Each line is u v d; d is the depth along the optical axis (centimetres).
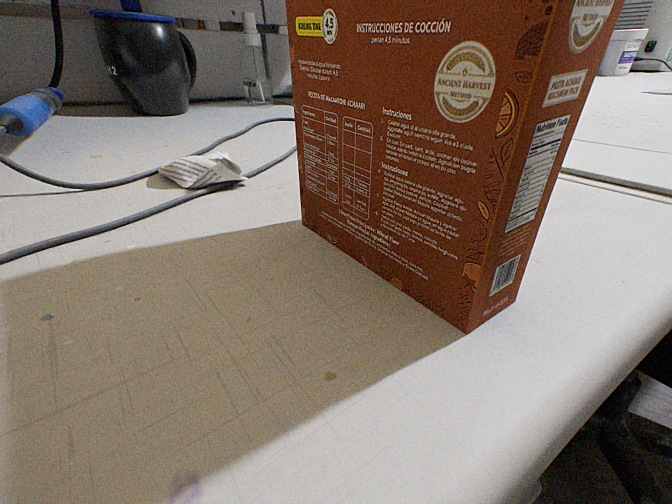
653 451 89.0
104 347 14.3
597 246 21.7
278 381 12.9
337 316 15.8
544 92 10.7
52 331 15.1
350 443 11.0
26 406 12.3
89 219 23.7
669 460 97.5
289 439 11.1
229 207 25.8
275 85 69.4
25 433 11.5
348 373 13.2
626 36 95.2
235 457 10.7
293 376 13.0
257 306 16.4
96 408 12.1
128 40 45.9
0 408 12.2
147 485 10.2
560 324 15.8
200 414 11.8
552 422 12.3
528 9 9.8
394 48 13.4
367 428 11.4
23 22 48.4
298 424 11.5
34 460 10.8
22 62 49.7
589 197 28.2
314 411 11.9
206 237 21.9
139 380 13.0
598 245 21.8
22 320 15.7
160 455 10.8
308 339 14.6
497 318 16.0
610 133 43.4
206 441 11.1
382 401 12.2
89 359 13.8
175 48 49.1
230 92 65.1
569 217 25.1
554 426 12.3
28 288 17.5
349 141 17.0
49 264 19.2
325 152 18.9
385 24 13.5
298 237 22.1
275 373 13.2
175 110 52.0
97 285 17.7
